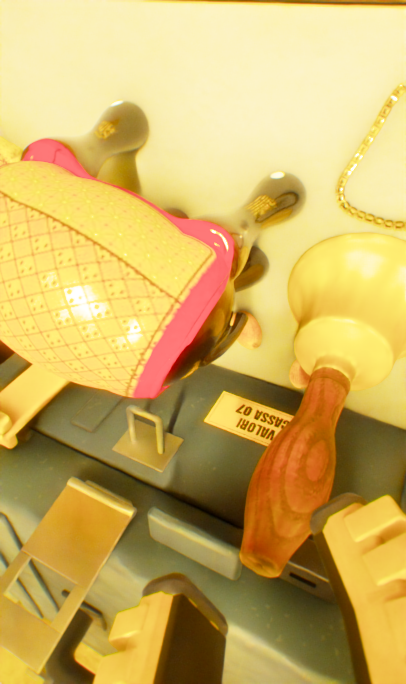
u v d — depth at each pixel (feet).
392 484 0.817
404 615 0.230
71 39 0.753
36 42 0.786
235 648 0.656
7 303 0.511
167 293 0.508
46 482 0.821
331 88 0.620
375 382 0.667
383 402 0.913
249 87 0.669
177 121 0.754
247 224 0.630
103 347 0.507
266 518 0.445
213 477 0.829
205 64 0.678
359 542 0.286
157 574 0.696
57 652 0.900
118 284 0.493
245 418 0.937
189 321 0.516
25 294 0.498
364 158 0.654
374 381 0.666
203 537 0.658
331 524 0.312
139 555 0.718
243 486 0.815
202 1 0.638
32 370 0.966
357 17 0.561
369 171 0.662
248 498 0.480
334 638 0.629
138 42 0.704
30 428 0.936
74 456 0.865
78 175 0.620
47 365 0.550
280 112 0.670
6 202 0.524
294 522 0.443
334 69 0.605
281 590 0.678
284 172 0.710
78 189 0.541
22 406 0.887
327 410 0.563
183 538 0.674
